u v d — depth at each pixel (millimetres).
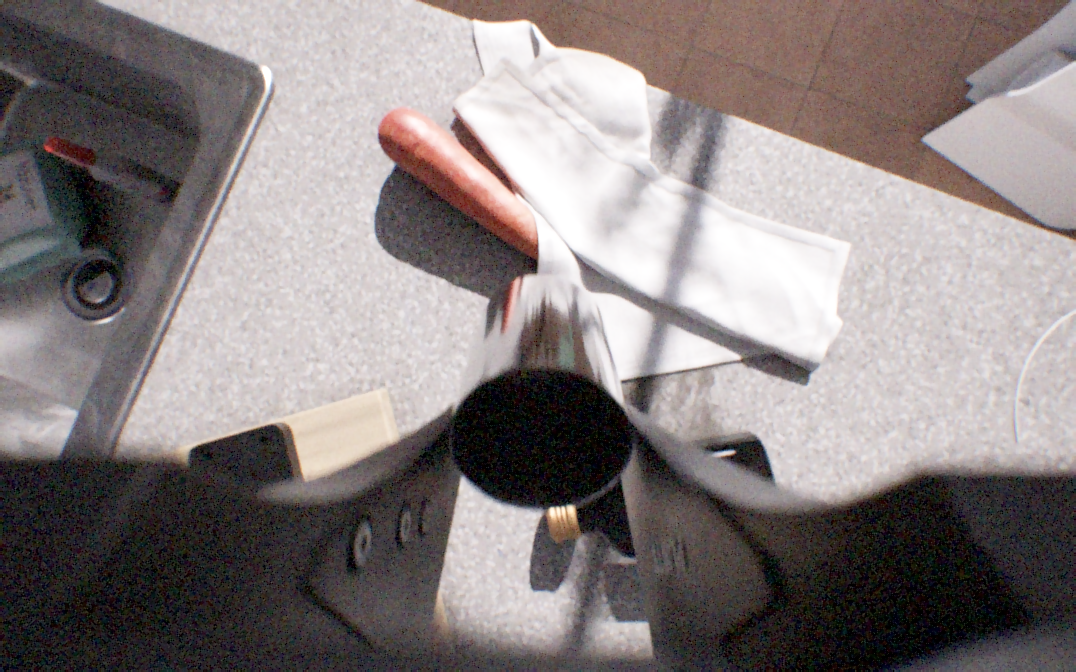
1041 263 309
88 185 544
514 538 320
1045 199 1113
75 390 529
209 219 346
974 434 305
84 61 407
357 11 352
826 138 1213
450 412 126
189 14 361
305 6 355
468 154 311
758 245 319
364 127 346
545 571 318
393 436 318
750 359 318
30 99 556
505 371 108
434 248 337
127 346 345
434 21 348
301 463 316
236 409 339
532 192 319
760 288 307
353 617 66
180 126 505
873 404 311
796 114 1222
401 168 342
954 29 1209
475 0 1300
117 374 344
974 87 1182
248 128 348
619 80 329
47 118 553
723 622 67
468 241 336
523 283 157
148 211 537
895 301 314
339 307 339
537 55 339
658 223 321
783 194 323
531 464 144
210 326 344
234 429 338
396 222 340
